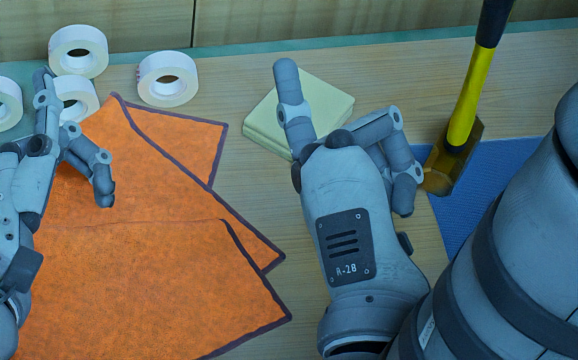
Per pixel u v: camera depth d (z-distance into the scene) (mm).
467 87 1012
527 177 510
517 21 1268
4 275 796
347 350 672
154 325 958
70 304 973
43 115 942
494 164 1096
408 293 689
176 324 961
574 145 473
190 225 1019
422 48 1194
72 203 1045
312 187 729
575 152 472
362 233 702
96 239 1006
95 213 1039
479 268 522
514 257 506
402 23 1245
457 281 540
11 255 877
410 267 697
